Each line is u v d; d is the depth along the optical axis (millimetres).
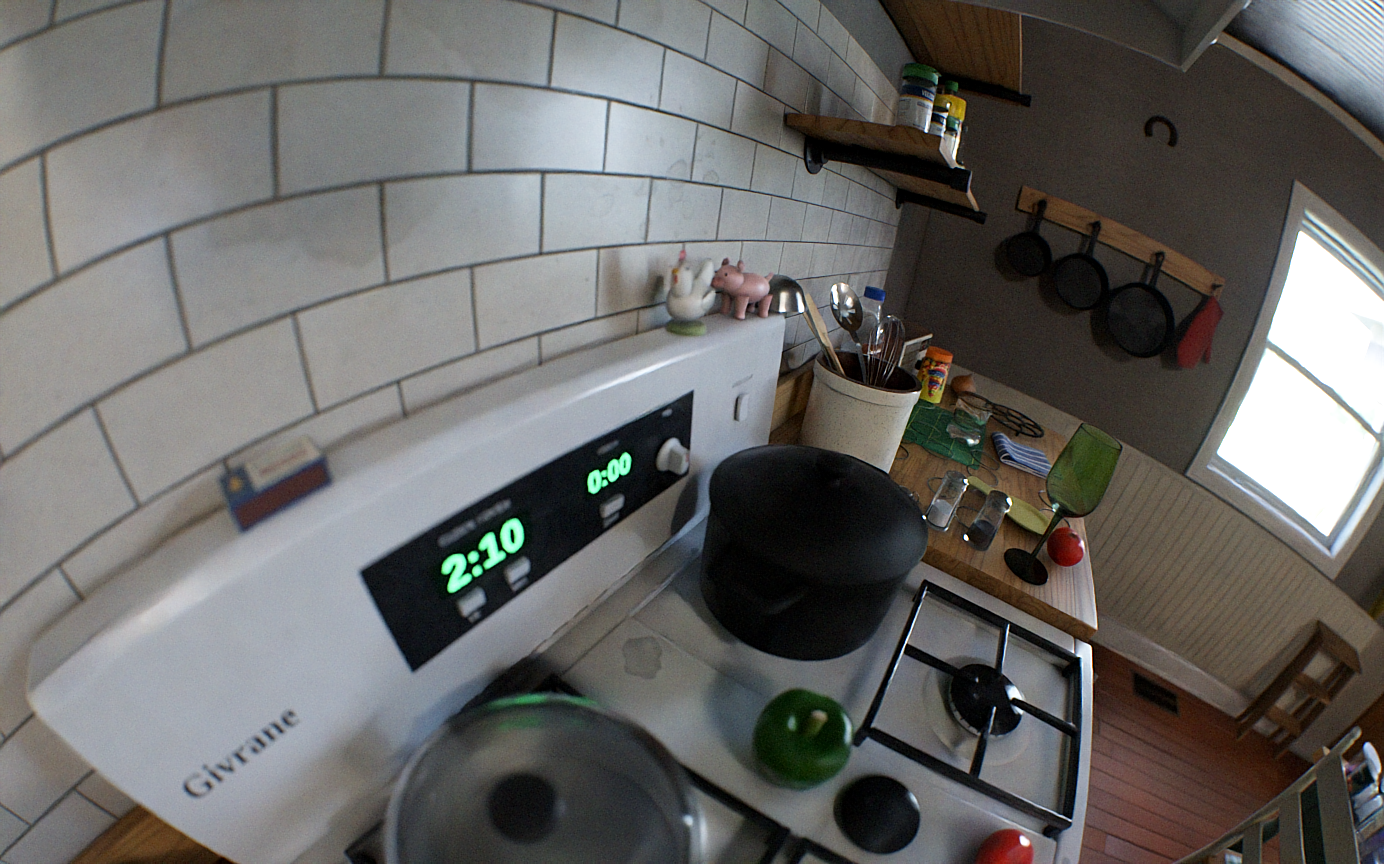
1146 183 864
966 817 346
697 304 422
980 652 524
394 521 244
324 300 205
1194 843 862
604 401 362
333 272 200
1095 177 970
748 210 512
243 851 178
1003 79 633
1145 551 1426
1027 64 871
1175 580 1371
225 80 86
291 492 190
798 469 458
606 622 500
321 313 206
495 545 318
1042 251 1204
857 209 800
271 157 134
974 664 483
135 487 140
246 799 182
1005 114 1030
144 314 116
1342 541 750
